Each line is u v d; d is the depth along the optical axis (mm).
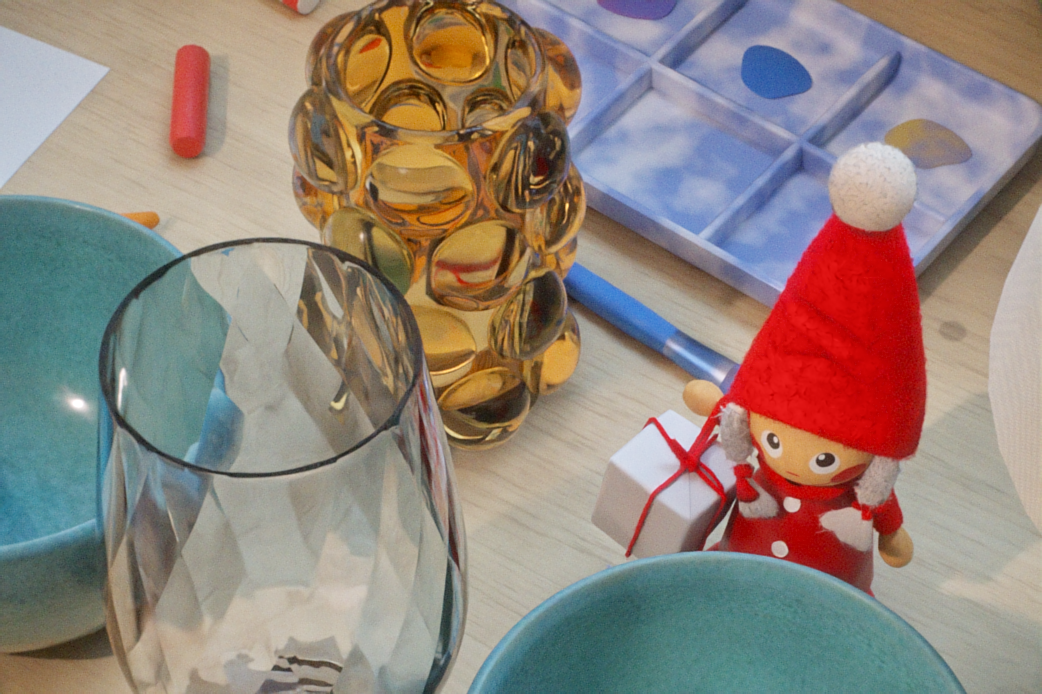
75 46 837
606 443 734
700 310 769
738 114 807
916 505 722
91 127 813
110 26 844
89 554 620
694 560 614
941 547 713
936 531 716
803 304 608
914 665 601
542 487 724
